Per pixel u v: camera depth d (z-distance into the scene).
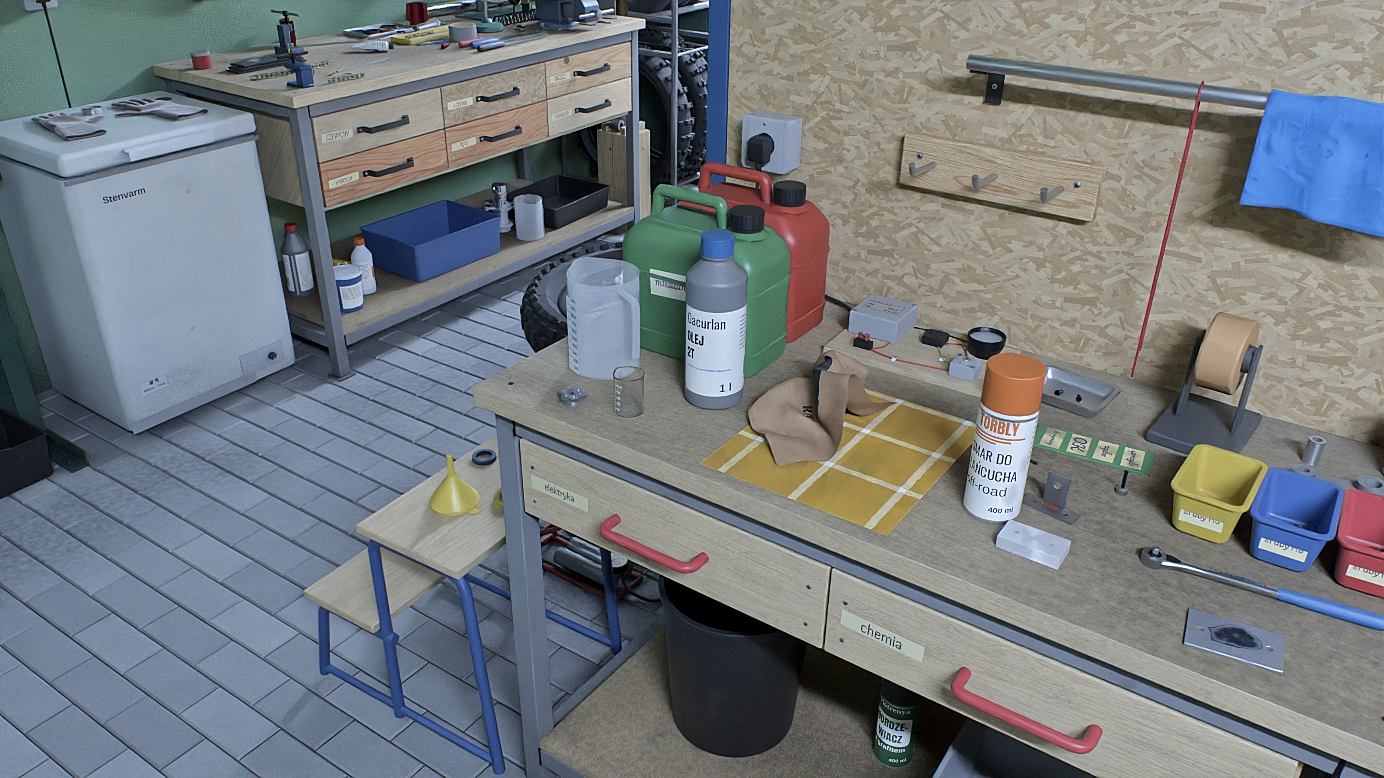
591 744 1.857
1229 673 1.039
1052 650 1.152
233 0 3.439
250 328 3.209
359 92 3.103
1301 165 1.261
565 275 2.607
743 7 1.728
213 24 3.407
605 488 1.489
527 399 1.512
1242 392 1.381
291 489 2.831
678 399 1.516
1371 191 1.226
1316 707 1.000
